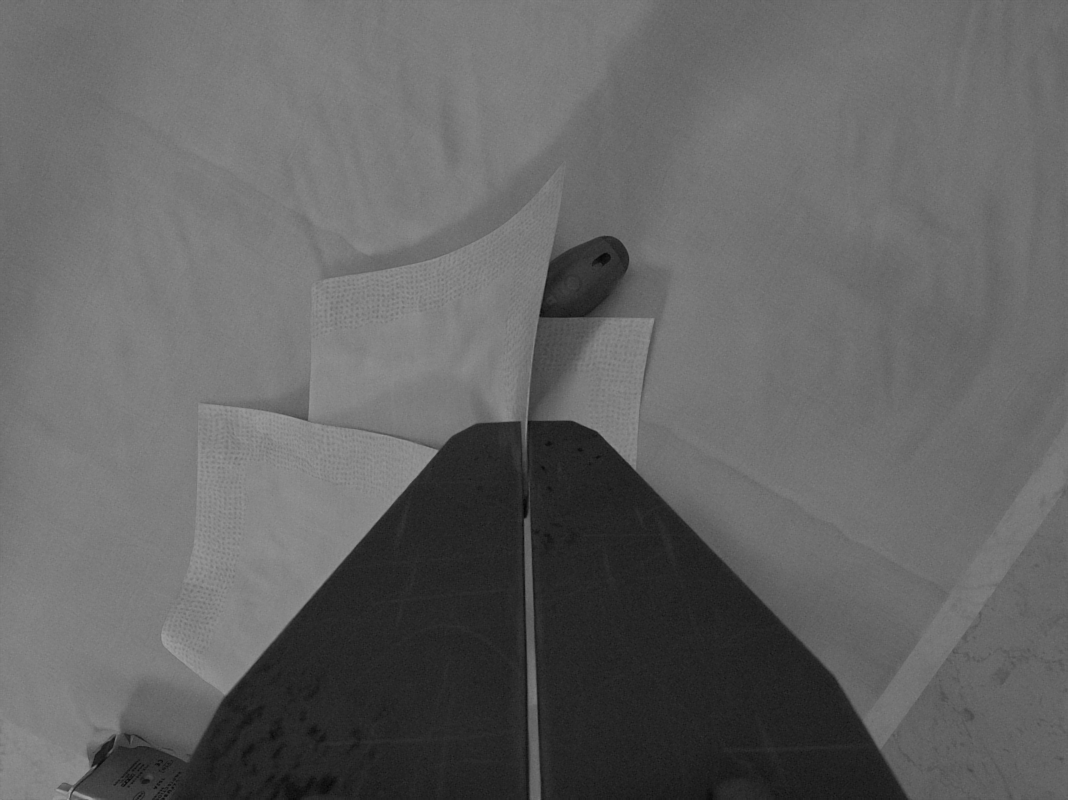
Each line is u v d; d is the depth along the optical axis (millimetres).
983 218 195
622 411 202
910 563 210
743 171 195
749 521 209
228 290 202
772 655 52
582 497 77
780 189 195
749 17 189
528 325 115
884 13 188
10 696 222
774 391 203
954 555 209
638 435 206
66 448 210
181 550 214
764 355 202
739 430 205
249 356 205
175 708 217
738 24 189
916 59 189
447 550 67
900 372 202
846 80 191
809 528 209
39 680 221
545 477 82
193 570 211
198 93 195
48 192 199
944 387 202
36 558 215
